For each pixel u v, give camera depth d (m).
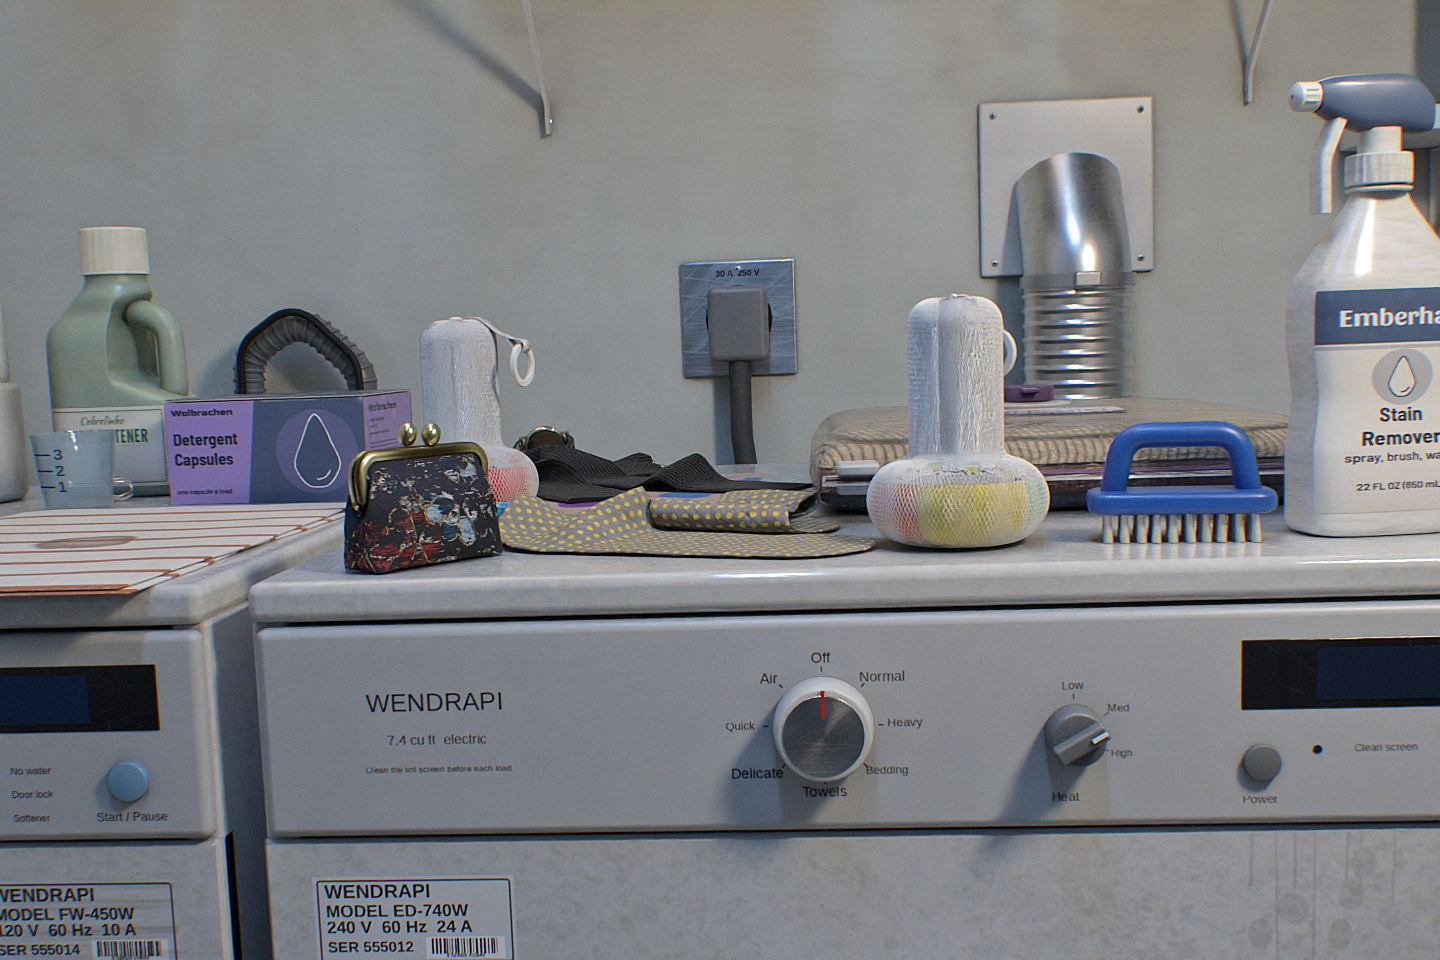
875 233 1.545
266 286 1.593
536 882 0.817
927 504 0.816
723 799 0.801
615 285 1.568
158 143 1.583
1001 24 1.513
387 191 1.573
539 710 0.802
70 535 1.040
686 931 0.814
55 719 0.819
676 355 1.573
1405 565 0.766
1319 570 0.768
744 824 0.802
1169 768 0.783
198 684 0.814
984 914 0.803
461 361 1.026
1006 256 1.531
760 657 0.790
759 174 1.546
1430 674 0.768
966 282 1.545
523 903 0.819
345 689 0.807
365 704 0.808
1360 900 0.788
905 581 0.783
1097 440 0.987
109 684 0.815
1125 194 1.517
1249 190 1.516
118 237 1.325
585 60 1.544
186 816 0.821
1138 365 1.543
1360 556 0.770
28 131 1.590
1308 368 0.830
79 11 1.572
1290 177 1.512
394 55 1.556
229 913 0.838
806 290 1.556
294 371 1.601
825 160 1.540
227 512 1.147
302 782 0.815
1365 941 0.791
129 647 0.813
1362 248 0.816
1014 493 0.816
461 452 0.874
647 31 1.537
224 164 1.581
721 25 1.531
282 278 1.591
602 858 0.813
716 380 1.573
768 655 0.790
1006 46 1.515
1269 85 1.503
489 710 0.803
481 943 0.822
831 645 0.787
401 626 0.805
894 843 0.801
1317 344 0.820
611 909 0.816
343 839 0.824
